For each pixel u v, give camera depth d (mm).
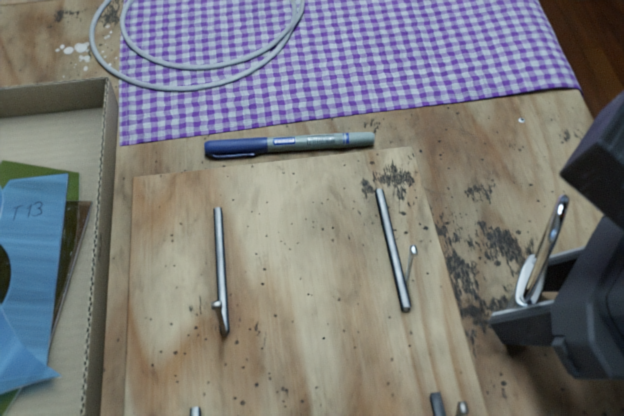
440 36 662
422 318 464
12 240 520
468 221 534
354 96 617
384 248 499
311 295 477
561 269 461
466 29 664
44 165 576
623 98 358
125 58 656
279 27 677
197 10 697
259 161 577
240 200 528
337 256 496
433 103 609
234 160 578
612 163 331
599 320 378
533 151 575
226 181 540
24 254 512
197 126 601
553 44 646
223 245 497
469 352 449
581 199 544
